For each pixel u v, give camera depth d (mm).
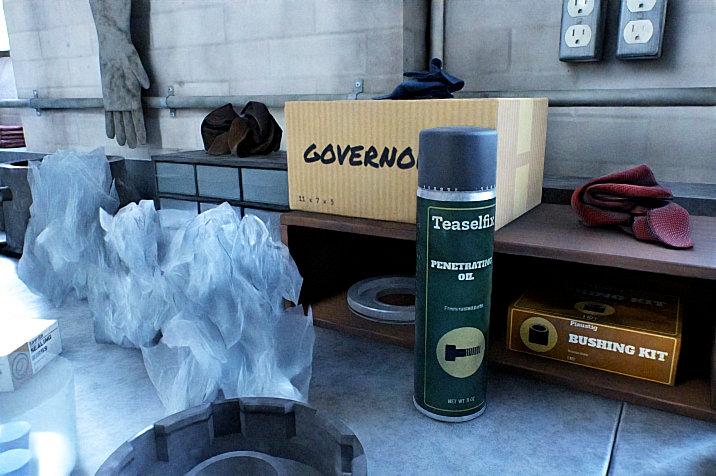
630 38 710
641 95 659
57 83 1302
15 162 1025
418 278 464
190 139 1111
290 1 913
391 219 613
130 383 548
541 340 560
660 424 467
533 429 462
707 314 633
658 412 484
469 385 466
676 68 737
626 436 451
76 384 548
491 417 481
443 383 465
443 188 424
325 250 743
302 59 927
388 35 835
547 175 846
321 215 656
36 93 1352
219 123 907
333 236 756
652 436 450
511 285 712
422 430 463
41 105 1319
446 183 422
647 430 459
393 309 656
